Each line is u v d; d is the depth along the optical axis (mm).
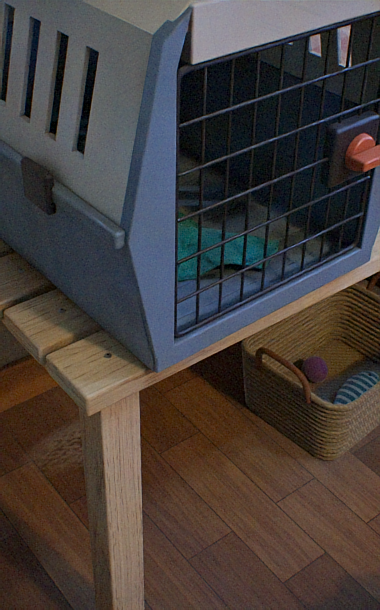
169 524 1008
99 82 526
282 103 779
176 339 623
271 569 961
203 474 1072
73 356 641
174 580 946
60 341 659
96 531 763
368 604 929
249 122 818
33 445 1104
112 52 510
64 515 1014
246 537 996
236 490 1053
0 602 918
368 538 1000
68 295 691
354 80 700
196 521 1013
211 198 817
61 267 667
